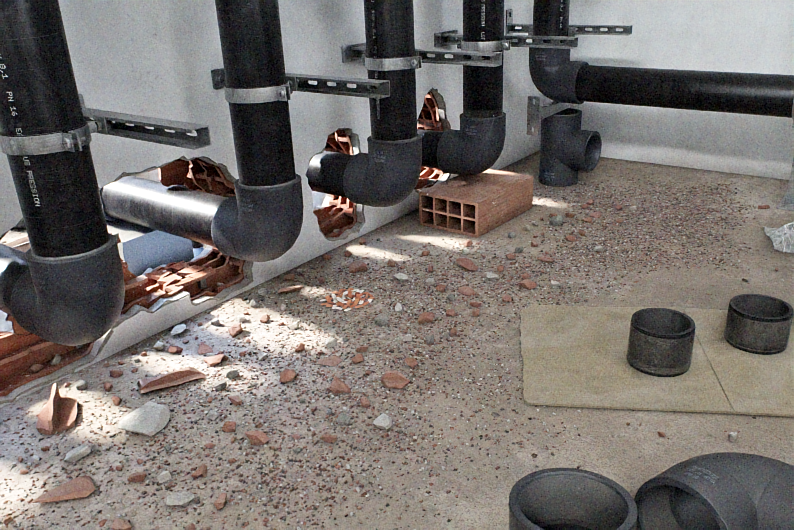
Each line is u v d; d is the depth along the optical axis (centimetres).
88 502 102.3
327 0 169.4
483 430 114.2
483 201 191.3
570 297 157.4
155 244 169.9
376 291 164.3
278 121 130.5
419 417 117.6
